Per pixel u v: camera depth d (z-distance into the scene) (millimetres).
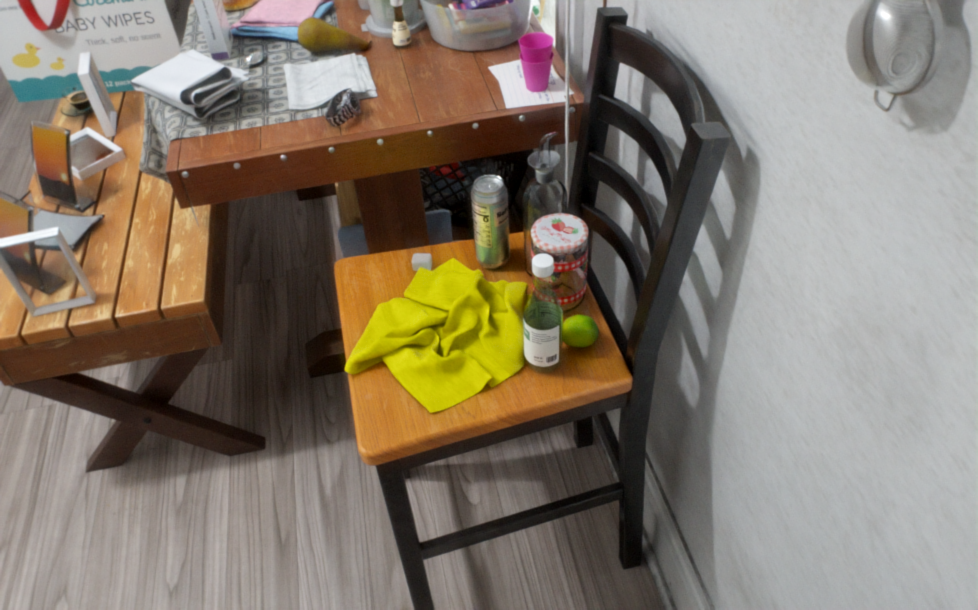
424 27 1543
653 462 1525
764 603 1108
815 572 937
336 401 1920
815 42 738
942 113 593
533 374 1139
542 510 1347
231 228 2442
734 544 1181
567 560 1586
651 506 1509
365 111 1326
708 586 1336
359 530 1664
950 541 677
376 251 1745
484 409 1099
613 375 1129
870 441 770
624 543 1492
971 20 549
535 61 1288
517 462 1761
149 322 1506
